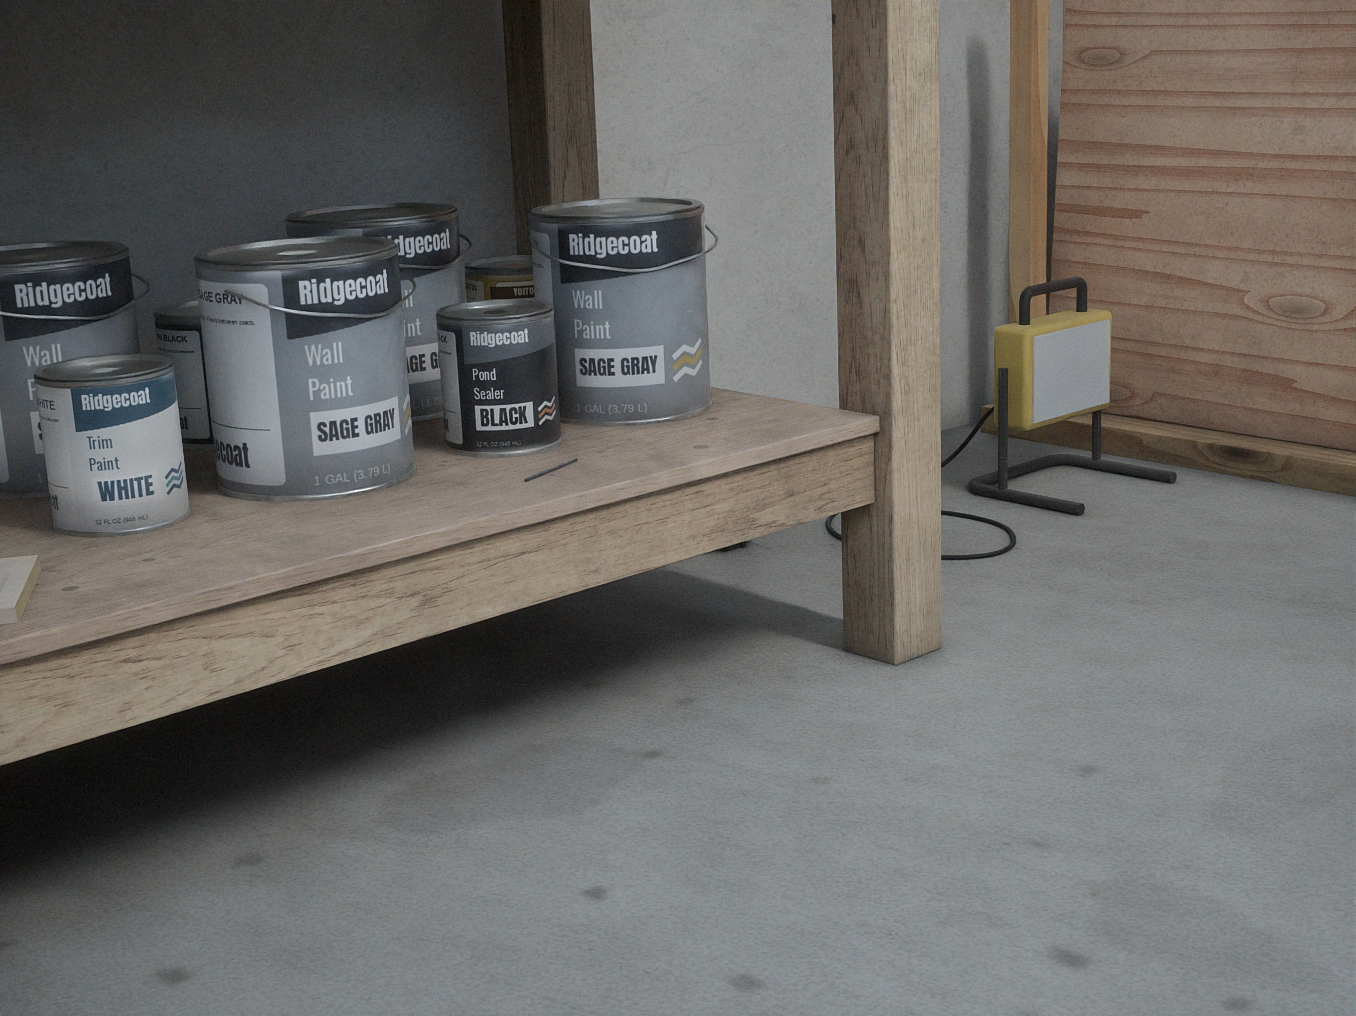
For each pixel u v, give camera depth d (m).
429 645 1.915
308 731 1.696
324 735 1.685
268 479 1.520
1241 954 1.240
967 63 2.670
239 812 1.528
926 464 1.782
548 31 2.005
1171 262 2.543
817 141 2.489
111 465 1.426
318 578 1.356
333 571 1.364
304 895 1.378
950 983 1.219
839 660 1.823
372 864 1.424
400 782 1.575
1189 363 2.543
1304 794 1.480
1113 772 1.536
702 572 2.124
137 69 1.830
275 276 1.475
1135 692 1.708
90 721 1.261
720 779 1.554
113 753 1.664
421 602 1.433
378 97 2.020
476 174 2.123
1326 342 2.391
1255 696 1.687
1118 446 2.571
